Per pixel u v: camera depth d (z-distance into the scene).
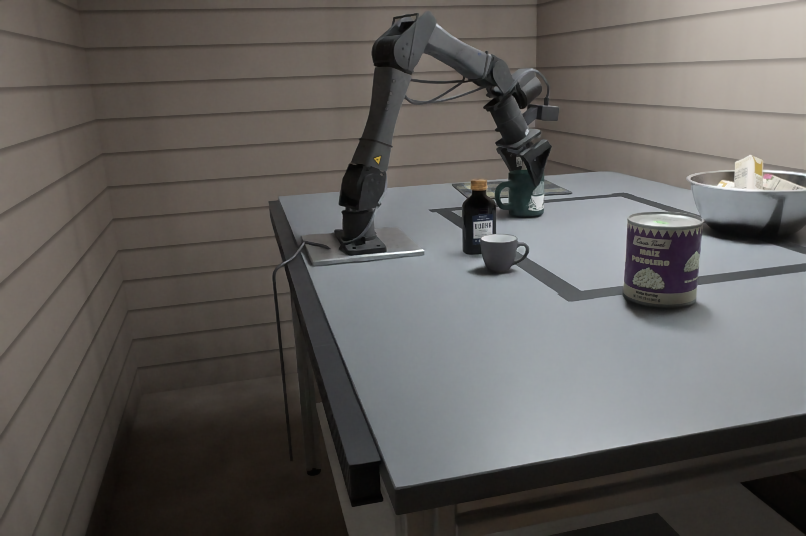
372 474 0.615
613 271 1.127
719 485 0.666
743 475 0.670
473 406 0.693
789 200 1.231
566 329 0.886
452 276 1.133
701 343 0.827
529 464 0.589
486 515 0.611
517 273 1.136
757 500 1.596
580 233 1.391
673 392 0.707
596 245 1.293
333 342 0.880
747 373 0.743
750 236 1.305
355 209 1.288
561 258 1.215
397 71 1.271
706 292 1.008
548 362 0.789
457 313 0.959
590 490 0.640
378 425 0.662
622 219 1.502
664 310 0.941
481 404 0.696
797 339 0.828
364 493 0.619
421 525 0.589
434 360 0.806
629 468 0.618
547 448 0.612
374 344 0.861
